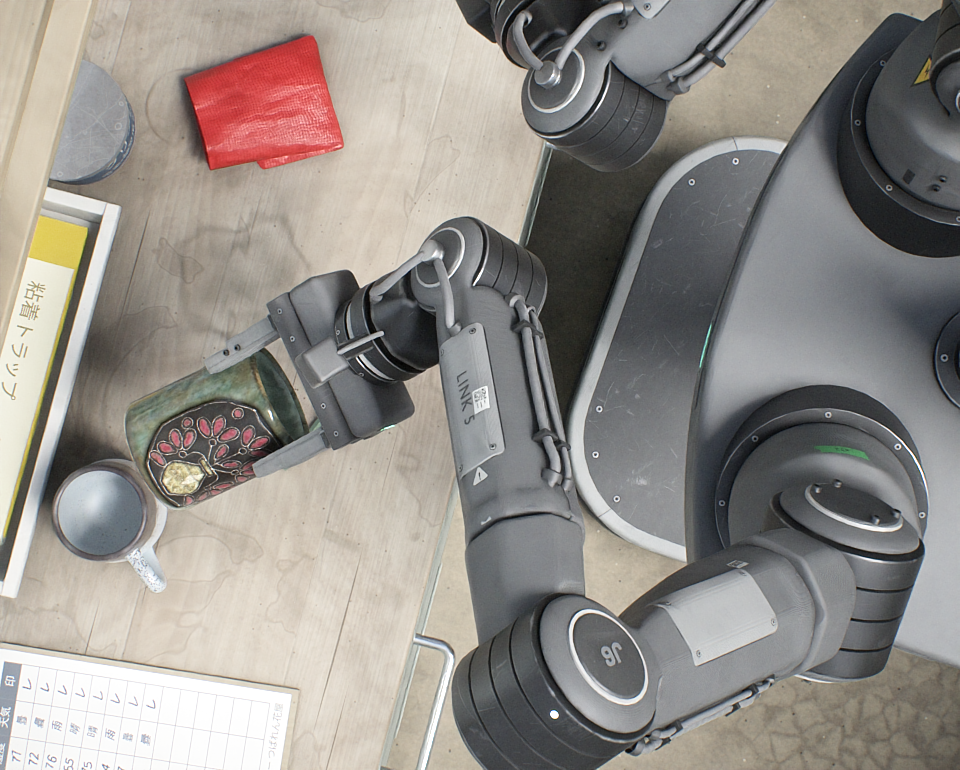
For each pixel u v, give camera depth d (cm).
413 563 181.1
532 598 123.6
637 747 128.0
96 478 179.6
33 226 143.7
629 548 266.0
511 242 142.2
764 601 136.0
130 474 171.2
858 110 165.5
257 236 181.9
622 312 241.8
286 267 181.9
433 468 181.3
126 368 181.6
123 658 180.8
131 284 181.8
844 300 168.4
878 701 265.4
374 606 181.0
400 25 182.5
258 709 180.2
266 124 178.7
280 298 149.0
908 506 156.5
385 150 182.2
